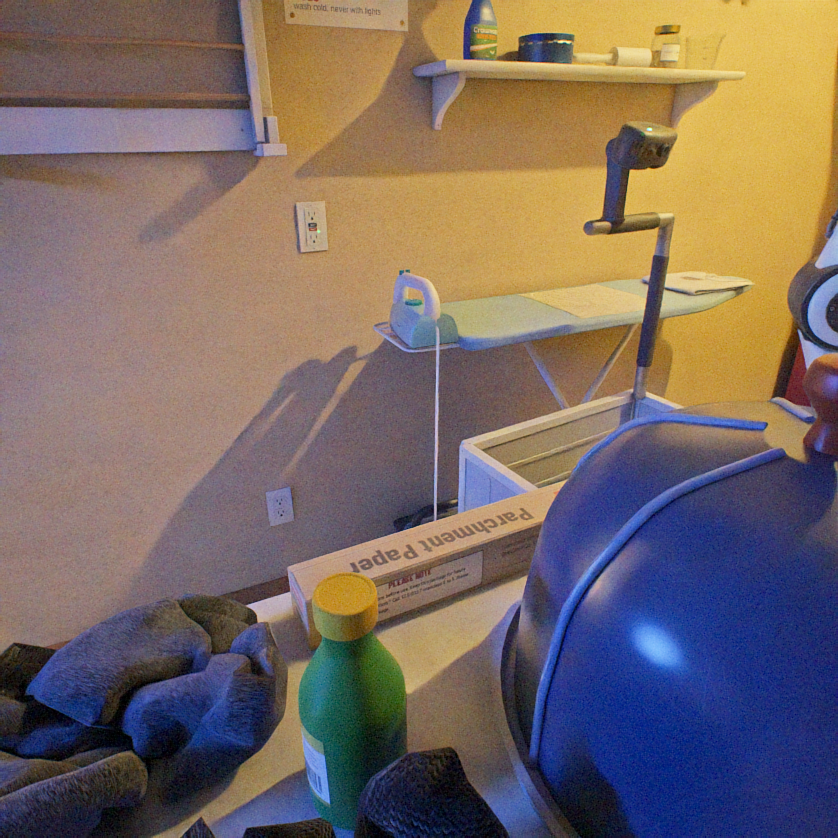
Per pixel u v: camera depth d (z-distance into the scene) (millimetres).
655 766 276
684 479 310
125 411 1417
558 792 342
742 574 263
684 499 299
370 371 1655
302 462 1673
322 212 1430
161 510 1550
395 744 329
